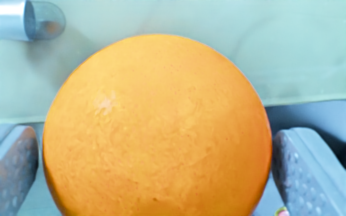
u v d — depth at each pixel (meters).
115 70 0.087
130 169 0.078
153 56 0.089
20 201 0.094
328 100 0.155
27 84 0.143
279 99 0.153
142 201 0.079
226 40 0.146
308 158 0.087
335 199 0.073
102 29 0.141
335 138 0.876
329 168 0.082
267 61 0.149
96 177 0.081
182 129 0.079
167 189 0.079
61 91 0.098
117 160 0.079
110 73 0.087
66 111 0.089
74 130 0.085
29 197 1.119
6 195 0.084
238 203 0.087
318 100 0.155
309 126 0.864
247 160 0.087
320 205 0.076
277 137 0.103
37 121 0.147
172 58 0.089
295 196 0.091
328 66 0.151
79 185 0.084
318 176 0.080
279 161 0.102
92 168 0.081
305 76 0.151
